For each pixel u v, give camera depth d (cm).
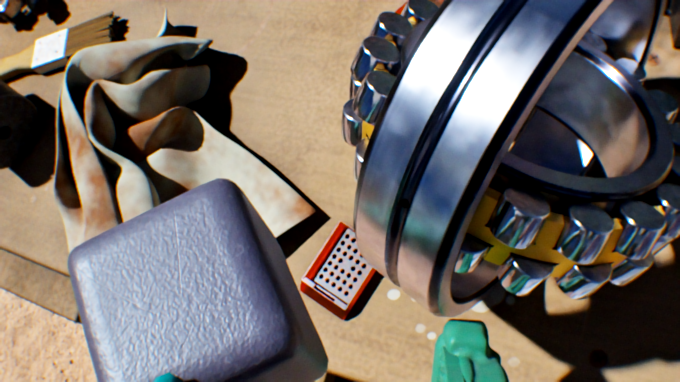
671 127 21.7
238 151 33.7
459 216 16.3
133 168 32.7
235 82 36.8
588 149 27.3
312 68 35.4
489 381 19.0
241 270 6.7
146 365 6.4
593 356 25.7
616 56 25.3
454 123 15.8
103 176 32.4
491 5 15.8
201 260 6.8
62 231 37.4
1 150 38.4
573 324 26.6
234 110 36.2
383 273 21.1
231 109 36.3
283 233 32.5
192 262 6.8
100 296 6.8
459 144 15.8
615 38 24.8
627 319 25.9
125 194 32.3
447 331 20.9
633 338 25.5
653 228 17.2
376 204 18.2
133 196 32.2
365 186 18.2
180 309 6.6
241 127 35.6
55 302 40.8
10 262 43.3
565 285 18.9
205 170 34.6
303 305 8.2
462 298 22.5
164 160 33.9
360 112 19.7
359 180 18.4
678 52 29.0
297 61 35.9
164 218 7.1
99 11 43.2
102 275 6.9
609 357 25.6
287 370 6.9
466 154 15.7
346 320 29.9
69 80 32.9
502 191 18.1
